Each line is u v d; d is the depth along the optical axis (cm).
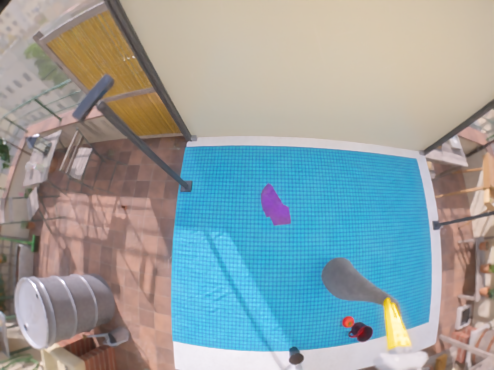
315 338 71.1
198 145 99.6
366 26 34.7
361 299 42.9
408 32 31.7
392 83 52.7
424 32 29.4
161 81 59.3
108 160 199.3
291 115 81.3
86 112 28.6
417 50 36.1
